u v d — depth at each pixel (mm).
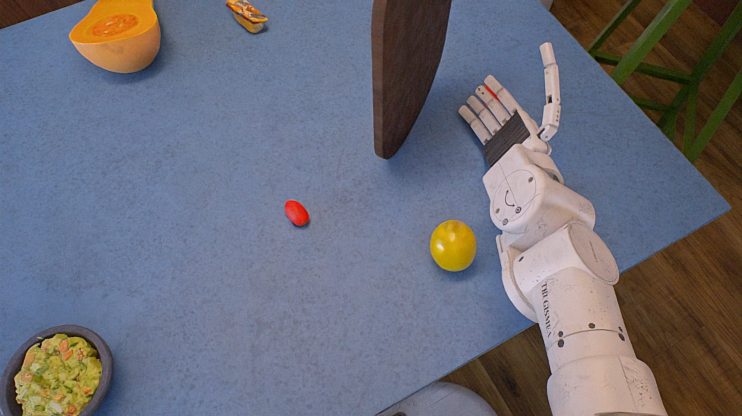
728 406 1319
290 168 766
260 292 682
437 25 664
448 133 794
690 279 1468
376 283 688
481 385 1340
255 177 759
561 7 1934
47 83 835
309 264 700
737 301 1440
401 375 636
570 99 823
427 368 640
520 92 829
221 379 634
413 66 636
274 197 744
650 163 771
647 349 1381
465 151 779
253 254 706
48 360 590
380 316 669
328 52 865
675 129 1693
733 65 1813
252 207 737
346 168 766
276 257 704
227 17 899
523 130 669
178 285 686
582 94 827
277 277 692
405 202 741
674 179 759
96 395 578
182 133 793
